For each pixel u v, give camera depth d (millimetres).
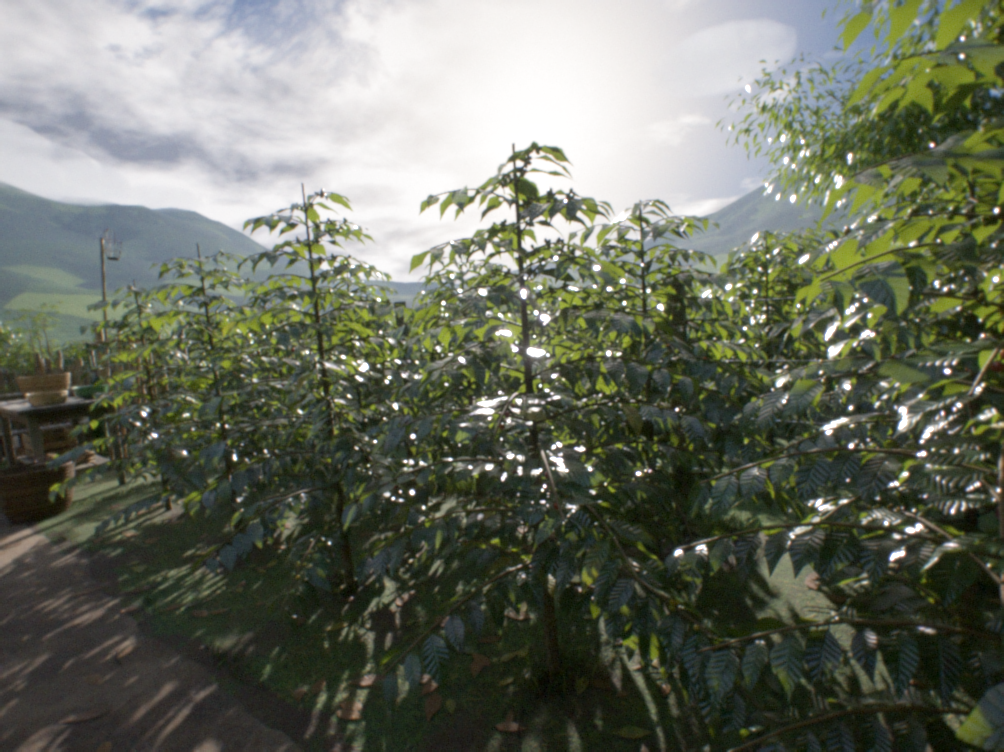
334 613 2178
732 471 1132
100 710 1688
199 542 3100
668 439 2319
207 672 1850
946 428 1502
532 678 1683
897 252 836
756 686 1227
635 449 1625
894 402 1792
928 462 779
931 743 924
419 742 1458
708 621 1201
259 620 2170
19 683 1872
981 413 1179
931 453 786
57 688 1826
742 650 1141
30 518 3749
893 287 766
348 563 2353
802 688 1545
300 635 2035
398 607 2184
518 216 1527
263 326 4189
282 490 4050
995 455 1319
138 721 1629
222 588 2485
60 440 5329
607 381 2315
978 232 995
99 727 1617
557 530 1311
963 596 1784
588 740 1418
